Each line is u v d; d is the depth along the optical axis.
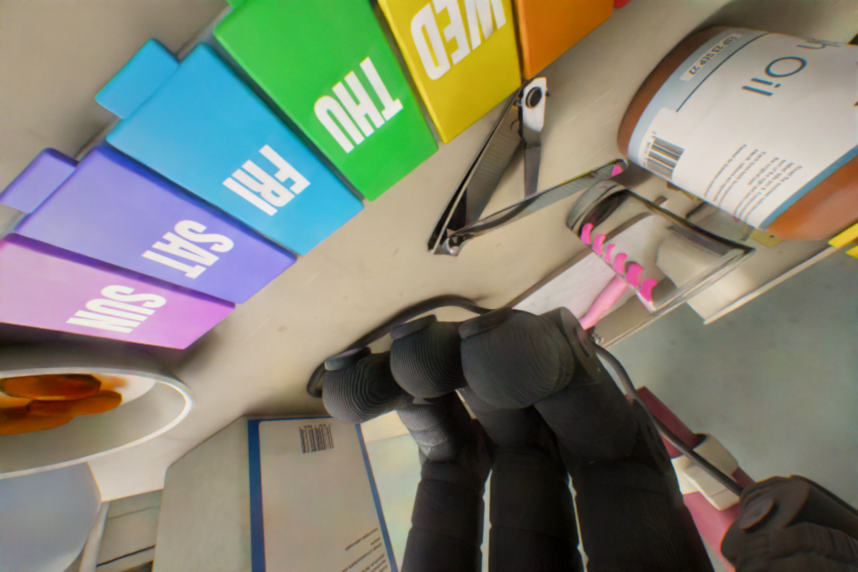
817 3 0.127
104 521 0.501
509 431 0.060
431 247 0.133
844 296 0.358
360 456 0.253
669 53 0.111
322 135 0.057
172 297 0.070
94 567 0.465
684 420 0.387
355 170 0.065
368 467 0.253
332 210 0.071
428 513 0.059
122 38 0.052
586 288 0.288
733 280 0.262
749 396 0.366
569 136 0.122
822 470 0.318
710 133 0.100
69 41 0.050
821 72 0.081
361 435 0.271
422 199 0.113
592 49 0.096
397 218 0.115
